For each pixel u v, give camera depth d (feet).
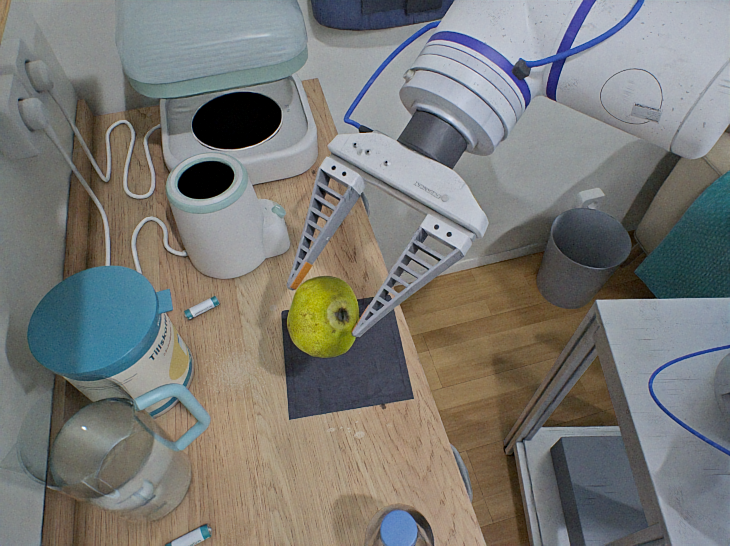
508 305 5.838
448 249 5.737
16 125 2.084
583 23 1.223
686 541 2.176
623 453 4.093
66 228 2.624
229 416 2.179
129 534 1.927
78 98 3.257
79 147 2.950
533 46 1.297
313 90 3.440
